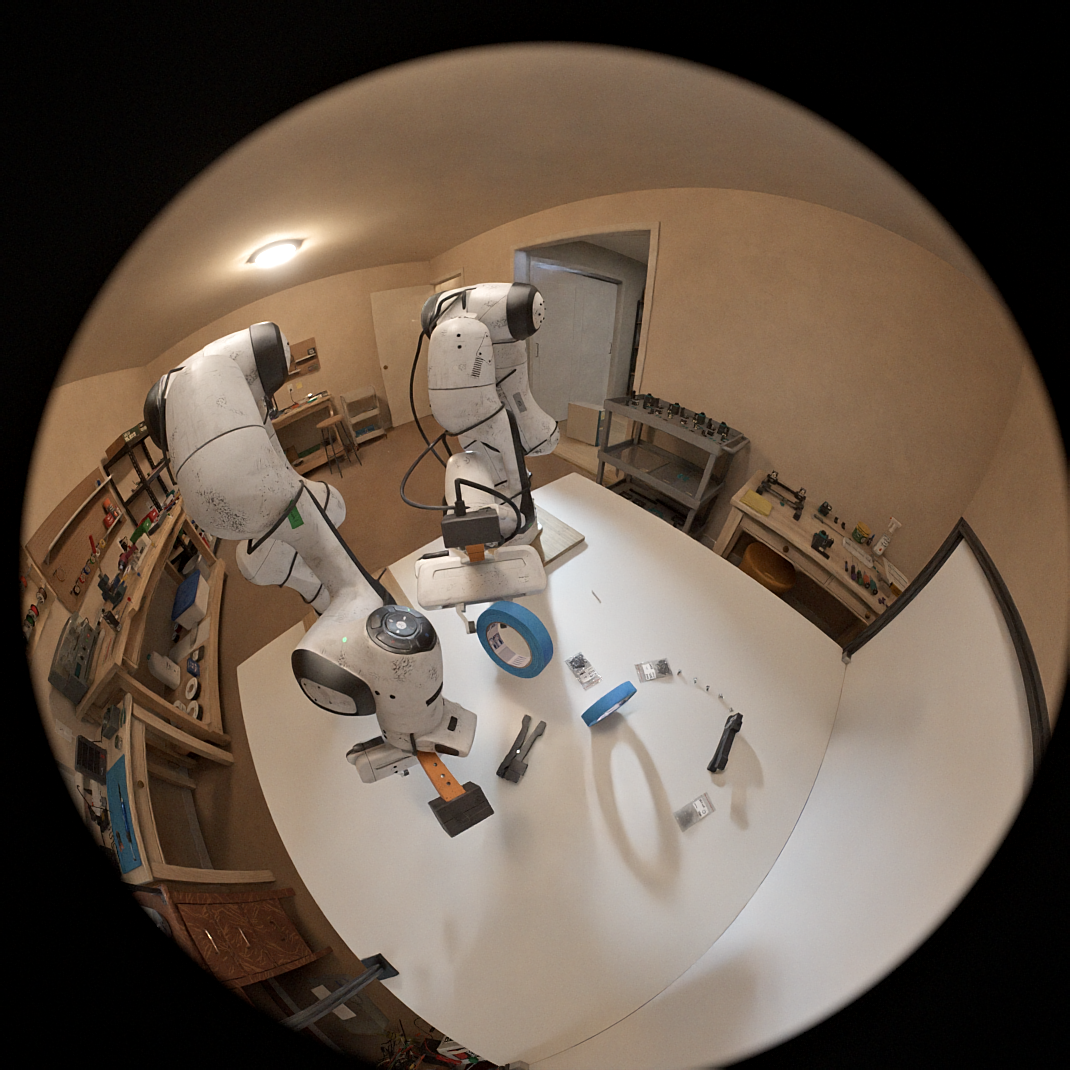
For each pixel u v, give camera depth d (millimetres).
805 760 445
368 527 2087
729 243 724
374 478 2627
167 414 82
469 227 1441
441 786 282
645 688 615
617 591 807
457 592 425
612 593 801
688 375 1464
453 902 288
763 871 286
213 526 148
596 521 1016
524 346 490
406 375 3295
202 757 687
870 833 145
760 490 1165
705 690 604
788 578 1287
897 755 208
